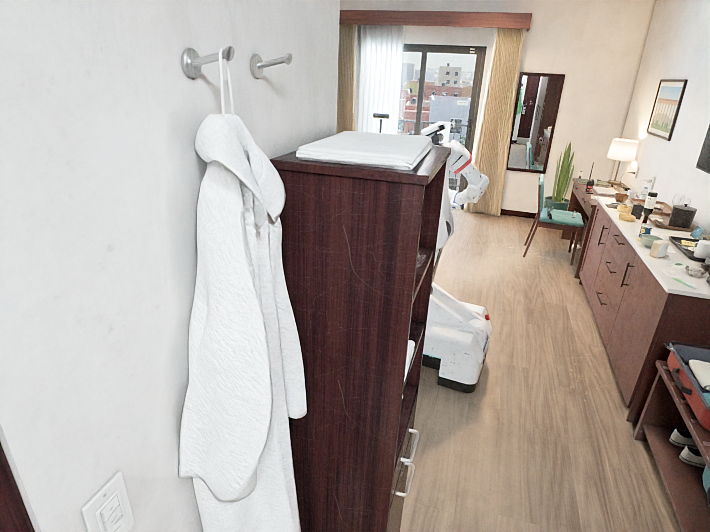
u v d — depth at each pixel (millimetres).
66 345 534
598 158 5749
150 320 673
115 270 591
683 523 1815
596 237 3855
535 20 5395
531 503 2029
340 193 938
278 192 756
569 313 3734
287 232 1011
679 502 1910
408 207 905
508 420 2528
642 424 2367
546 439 2402
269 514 967
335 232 975
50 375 518
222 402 728
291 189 968
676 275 2367
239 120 697
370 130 6463
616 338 2902
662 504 2039
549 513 1983
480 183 2732
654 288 2418
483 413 2574
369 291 1004
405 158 900
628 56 5246
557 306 3842
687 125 3651
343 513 1308
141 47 571
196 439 785
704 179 3217
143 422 693
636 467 2240
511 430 2456
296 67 1005
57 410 535
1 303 449
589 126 5645
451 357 2622
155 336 690
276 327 848
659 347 2341
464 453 2292
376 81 6140
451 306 2859
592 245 3961
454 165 2690
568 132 5743
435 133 2444
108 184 557
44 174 473
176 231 699
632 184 4869
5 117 423
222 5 715
